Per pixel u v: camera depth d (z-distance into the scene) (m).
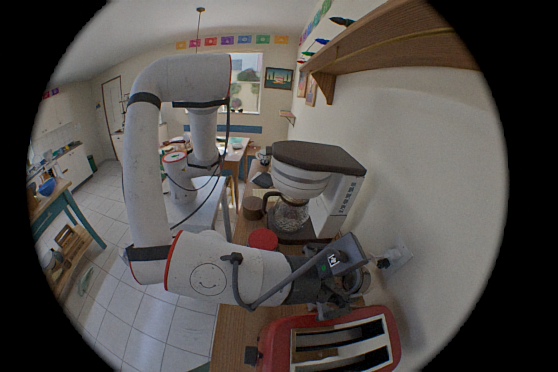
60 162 1.059
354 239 0.151
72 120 1.254
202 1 0.672
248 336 0.249
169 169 0.535
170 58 0.204
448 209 0.146
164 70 0.204
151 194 0.200
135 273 0.157
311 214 0.566
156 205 0.205
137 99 0.191
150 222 0.189
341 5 0.397
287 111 2.116
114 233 1.201
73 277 0.507
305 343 0.173
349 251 0.146
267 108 2.277
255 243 0.352
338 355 0.113
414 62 0.168
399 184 0.293
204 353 0.559
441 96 0.140
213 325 0.766
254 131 2.475
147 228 0.183
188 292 0.114
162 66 0.199
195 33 1.398
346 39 0.213
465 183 0.112
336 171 0.339
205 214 0.591
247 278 0.136
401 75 0.238
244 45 1.695
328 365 0.128
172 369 0.370
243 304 0.117
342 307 0.170
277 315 0.303
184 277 0.113
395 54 0.183
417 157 0.234
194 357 0.511
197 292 0.116
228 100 0.337
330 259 0.158
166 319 0.701
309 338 0.182
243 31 1.519
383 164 0.359
